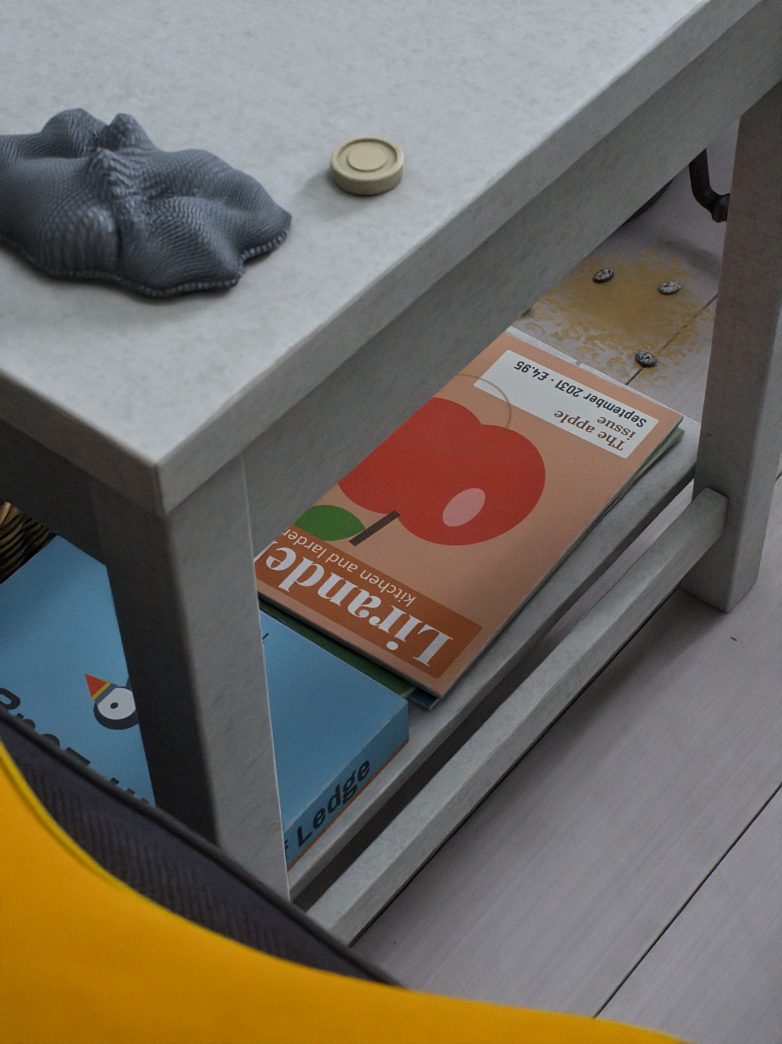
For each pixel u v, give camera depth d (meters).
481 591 1.228
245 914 0.538
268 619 1.185
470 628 1.209
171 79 0.839
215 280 0.746
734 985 1.197
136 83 0.838
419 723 1.181
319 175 0.795
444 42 0.852
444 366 0.896
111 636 1.179
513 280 0.910
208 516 0.762
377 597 1.226
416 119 0.818
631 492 1.299
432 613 1.217
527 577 1.234
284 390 0.739
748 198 1.129
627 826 1.272
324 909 1.105
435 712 1.186
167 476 0.702
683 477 1.309
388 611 1.219
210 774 0.867
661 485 1.303
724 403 1.249
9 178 0.762
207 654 0.813
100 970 0.428
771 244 1.140
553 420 1.323
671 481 1.305
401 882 1.151
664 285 1.600
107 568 0.800
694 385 1.533
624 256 1.633
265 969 0.439
